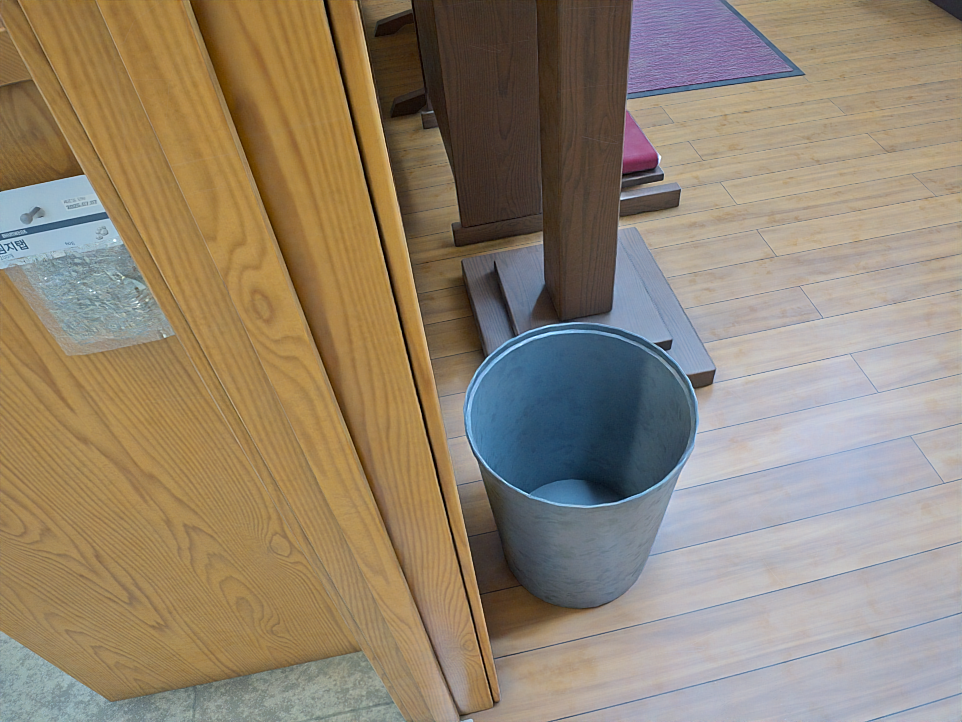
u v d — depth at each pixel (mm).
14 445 544
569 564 852
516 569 971
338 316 365
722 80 1955
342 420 417
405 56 2228
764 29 2170
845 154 1674
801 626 936
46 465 568
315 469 436
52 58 247
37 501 599
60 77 253
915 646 903
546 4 899
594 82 932
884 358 1238
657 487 730
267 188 304
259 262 317
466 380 1284
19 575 676
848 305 1333
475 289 1381
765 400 1198
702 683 899
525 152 1403
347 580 573
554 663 933
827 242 1461
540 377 949
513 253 1446
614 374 935
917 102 1815
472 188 1441
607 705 891
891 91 1862
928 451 1102
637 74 2011
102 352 495
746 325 1320
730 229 1514
